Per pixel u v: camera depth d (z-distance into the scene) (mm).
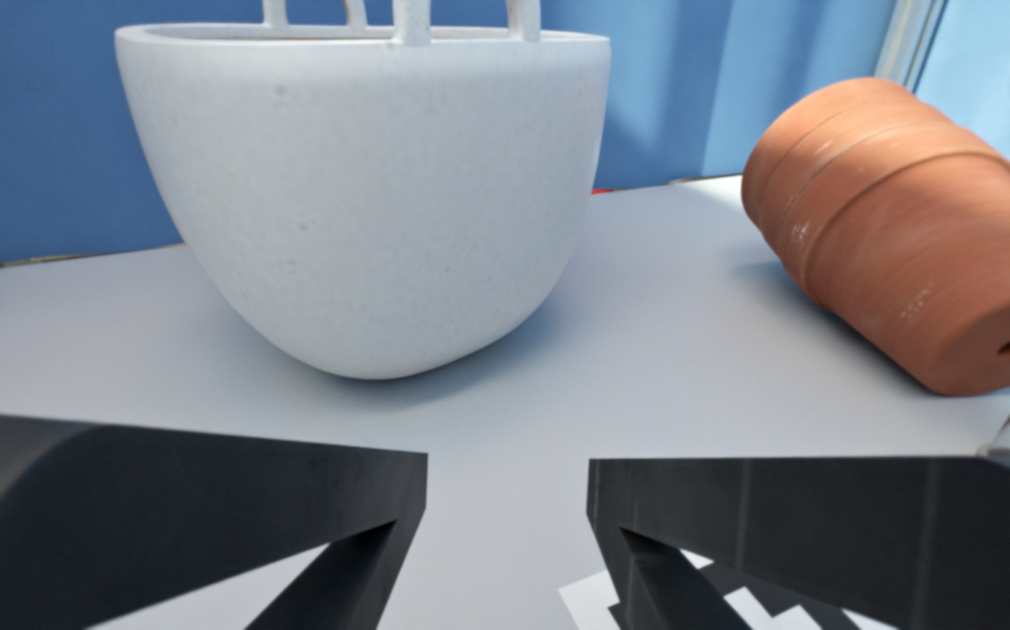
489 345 295
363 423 239
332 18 395
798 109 315
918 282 238
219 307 330
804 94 600
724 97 557
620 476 79
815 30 566
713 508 52
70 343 294
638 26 481
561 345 295
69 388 259
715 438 232
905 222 247
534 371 274
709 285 360
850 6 566
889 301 249
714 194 536
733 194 537
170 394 256
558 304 336
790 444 229
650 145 537
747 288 357
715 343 298
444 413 245
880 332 259
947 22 567
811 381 268
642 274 374
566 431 235
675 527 60
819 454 224
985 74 541
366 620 67
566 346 294
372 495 66
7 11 324
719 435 234
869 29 585
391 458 73
